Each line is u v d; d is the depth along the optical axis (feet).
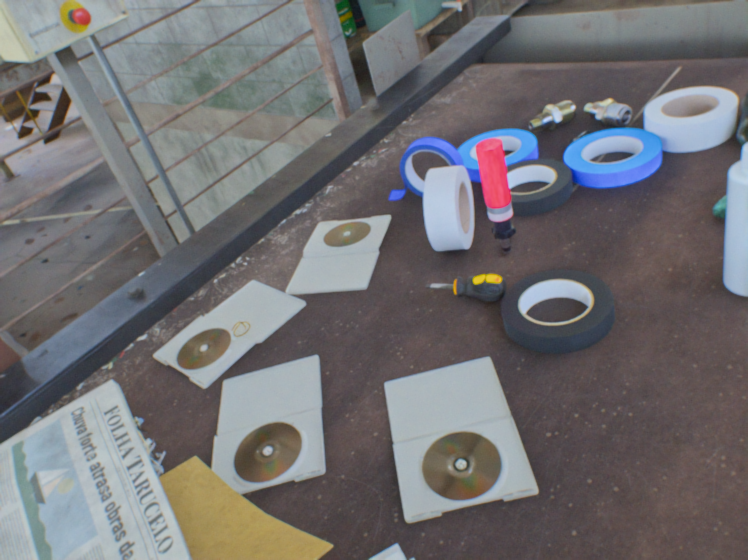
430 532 2.088
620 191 3.243
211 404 2.797
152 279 3.490
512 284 2.905
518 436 2.247
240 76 9.890
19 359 3.273
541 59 5.263
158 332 3.298
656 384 2.313
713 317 2.486
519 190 3.480
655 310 2.580
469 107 4.422
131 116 6.750
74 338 3.237
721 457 2.057
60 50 6.337
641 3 12.495
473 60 4.973
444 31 13.079
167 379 3.001
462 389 2.500
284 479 2.372
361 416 2.527
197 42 13.187
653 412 2.229
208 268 3.531
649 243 2.892
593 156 3.542
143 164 17.623
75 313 23.495
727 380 2.261
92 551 1.914
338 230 3.600
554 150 3.704
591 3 13.190
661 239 2.893
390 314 2.955
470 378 2.533
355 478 2.314
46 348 3.229
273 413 2.656
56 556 1.939
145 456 2.106
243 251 3.684
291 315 3.127
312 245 3.551
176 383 2.963
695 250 2.788
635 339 2.490
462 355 2.643
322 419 2.566
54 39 5.797
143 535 1.896
